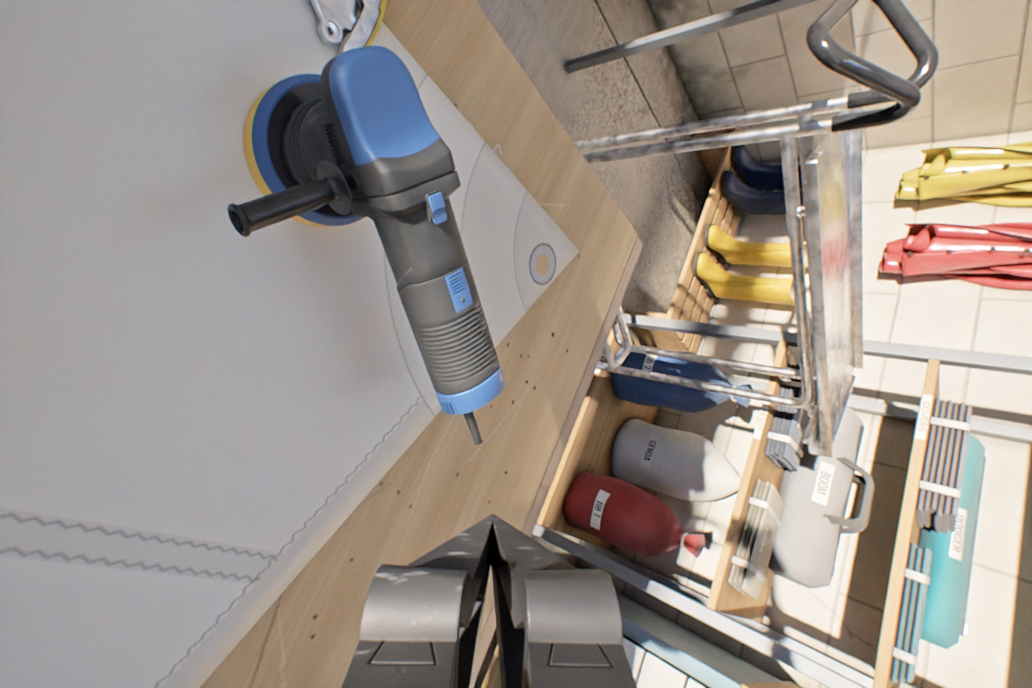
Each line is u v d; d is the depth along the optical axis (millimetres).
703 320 2311
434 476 481
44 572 283
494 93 484
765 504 1433
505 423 545
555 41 1716
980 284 1818
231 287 335
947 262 1786
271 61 338
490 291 508
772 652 1234
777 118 1041
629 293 2238
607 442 2007
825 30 742
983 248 1728
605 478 1823
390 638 100
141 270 299
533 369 570
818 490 1584
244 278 340
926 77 880
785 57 2077
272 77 339
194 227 316
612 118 2005
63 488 285
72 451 286
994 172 1827
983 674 1398
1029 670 1358
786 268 2270
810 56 2034
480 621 145
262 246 346
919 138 2171
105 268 287
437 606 103
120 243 291
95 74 276
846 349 1303
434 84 433
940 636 1304
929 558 1221
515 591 118
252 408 353
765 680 1472
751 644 1264
